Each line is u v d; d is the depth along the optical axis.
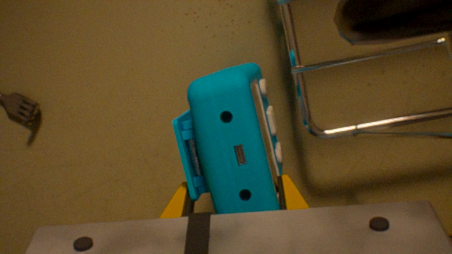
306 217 0.210
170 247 0.202
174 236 0.207
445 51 0.358
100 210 0.386
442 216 0.368
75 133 0.382
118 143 0.380
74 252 0.204
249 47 0.367
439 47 0.358
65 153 0.384
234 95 0.242
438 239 0.194
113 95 0.377
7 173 0.388
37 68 0.379
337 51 0.363
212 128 0.244
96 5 0.372
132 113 0.378
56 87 0.380
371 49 0.362
